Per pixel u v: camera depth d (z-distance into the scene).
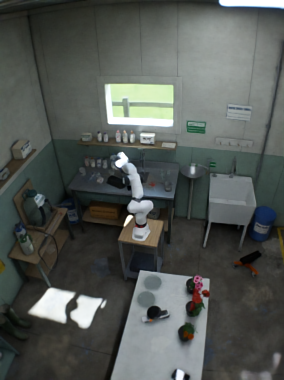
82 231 3.954
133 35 2.628
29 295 3.120
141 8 2.425
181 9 2.363
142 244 2.742
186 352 1.833
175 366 1.752
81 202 4.391
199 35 2.501
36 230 3.223
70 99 3.258
